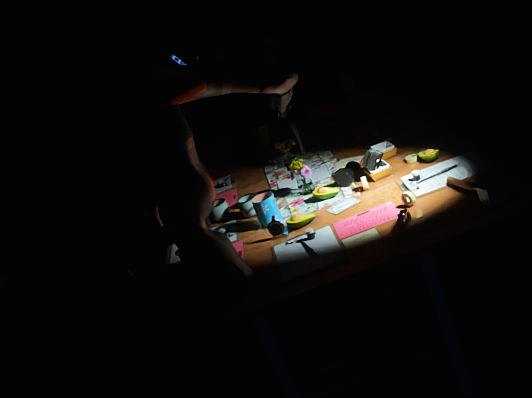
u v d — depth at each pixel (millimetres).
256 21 9128
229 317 2100
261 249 2492
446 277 3246
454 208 2222
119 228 5916
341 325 2718
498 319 2803
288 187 2993
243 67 2014
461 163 2532
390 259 2064
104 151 8408
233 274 2189
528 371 2461
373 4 5554
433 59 6512
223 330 2708
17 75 7605
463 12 6380
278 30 8672
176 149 2015
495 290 3000
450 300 3057
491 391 2437
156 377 3378
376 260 2090
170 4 8965
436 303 2290
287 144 3217
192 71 1928
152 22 9026
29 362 4080
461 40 4120
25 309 4931
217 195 3283
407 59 6492
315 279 2122
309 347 2658
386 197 2511
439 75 6169
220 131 5743
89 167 7750
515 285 2738
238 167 3604
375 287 2894
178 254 2589
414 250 2060
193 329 2114
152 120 2021
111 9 8927
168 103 1913
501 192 2115
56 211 4045
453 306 3005
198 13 9027
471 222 2091
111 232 5894
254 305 2112
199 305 2219
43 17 7797
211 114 5687
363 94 4059
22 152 7121
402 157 2836
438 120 5439
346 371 2429
